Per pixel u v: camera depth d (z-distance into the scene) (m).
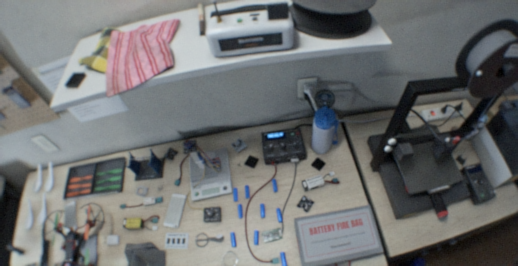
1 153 0.810
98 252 0.805
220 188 0.922
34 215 0.855
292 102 1.021
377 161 0.947
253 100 0.964
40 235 0.816
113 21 0.567
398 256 1.148
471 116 0.853
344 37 0.531
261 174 0.973
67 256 0.708
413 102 0.661
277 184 0.954
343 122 1.163
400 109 0.712
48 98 0.689
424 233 0.900
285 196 0.932
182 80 0.804
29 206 0.850
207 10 0.598
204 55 0.508
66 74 0.500
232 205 0.913
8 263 0.879
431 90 0.630
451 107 1.159
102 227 0.772
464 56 0.542
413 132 0.992
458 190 0.927
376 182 1.002
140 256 0.763
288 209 0.908
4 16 0.427
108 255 0.803
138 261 0.766
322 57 0.854
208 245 0.840
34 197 0.896
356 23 0.526
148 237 0.845
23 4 0.429
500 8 0.761
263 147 0.970
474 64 0.529
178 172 0.973
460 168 1.032
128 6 0.548
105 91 0.468
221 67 0.500
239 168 0.985
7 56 0.514
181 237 0.849
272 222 0.884
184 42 0.533
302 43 0.524
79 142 0.911
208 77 0.822
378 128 1.128
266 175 0.971
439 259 1.514
